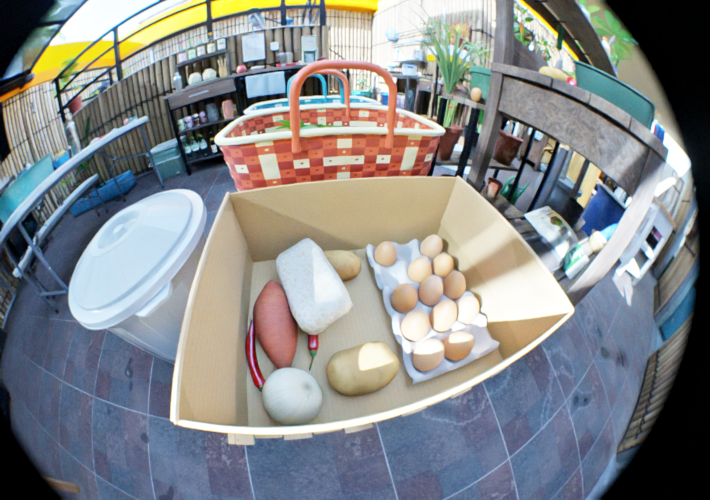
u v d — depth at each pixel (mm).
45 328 449
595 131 145
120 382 462
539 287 185
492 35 1119
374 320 317
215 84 1247
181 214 396
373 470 370
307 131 282
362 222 380
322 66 211
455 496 246
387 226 396
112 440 263
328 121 530
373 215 372
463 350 225
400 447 416
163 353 396
